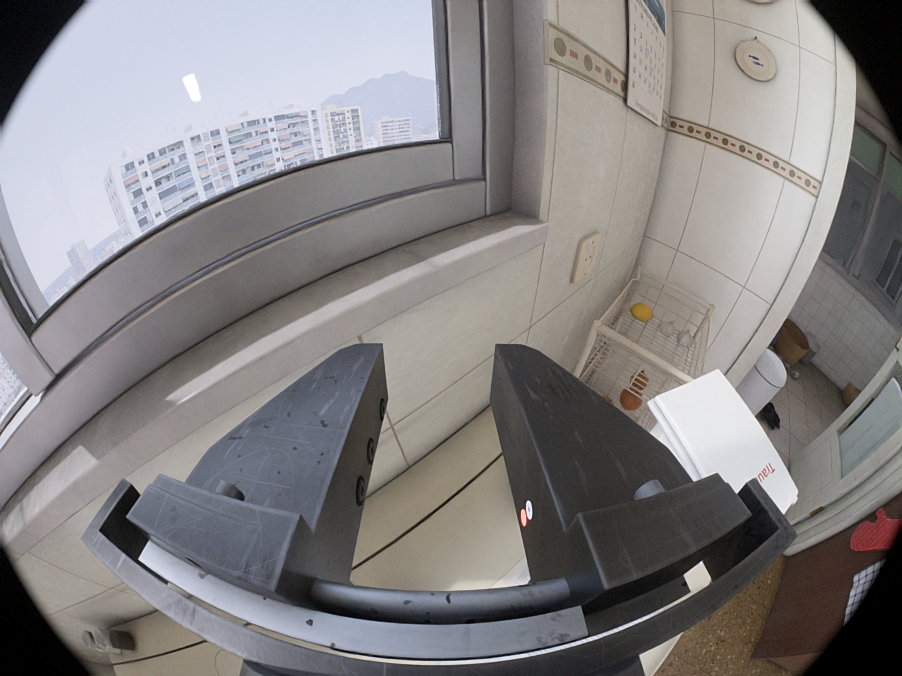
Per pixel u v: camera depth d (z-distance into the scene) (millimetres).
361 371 82
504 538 303
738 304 553
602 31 181
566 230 350
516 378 80
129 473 95
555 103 211
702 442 139
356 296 185
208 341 158
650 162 491
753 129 293
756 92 221
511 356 92
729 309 585
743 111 287
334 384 75
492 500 345
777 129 232
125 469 92
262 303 182
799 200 272
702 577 191
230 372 136
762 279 459
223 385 134
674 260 687
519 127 245
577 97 225
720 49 220
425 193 231
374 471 331
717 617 373
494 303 317
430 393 323
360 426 68
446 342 293
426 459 397
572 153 272
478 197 273
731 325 595
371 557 295
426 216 244
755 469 110
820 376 1054
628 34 207
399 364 260
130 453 94
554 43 163
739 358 590
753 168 352
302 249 184
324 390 72
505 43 176
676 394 173
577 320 587
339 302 181
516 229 266
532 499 53
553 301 435
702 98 359
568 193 308
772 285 435
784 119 198
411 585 259
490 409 459
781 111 192
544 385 76
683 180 544
